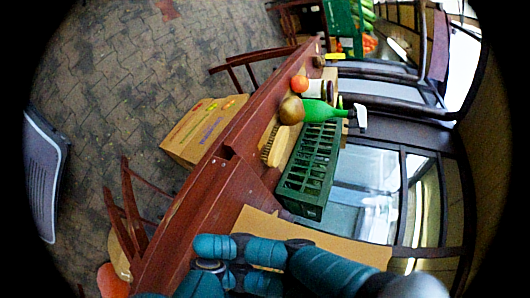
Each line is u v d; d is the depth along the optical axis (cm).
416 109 77.3
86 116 35.6
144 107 68.6
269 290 8.3
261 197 31.3
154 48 61.9
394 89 114.3
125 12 32.0
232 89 134.0
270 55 82.3
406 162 67.8
